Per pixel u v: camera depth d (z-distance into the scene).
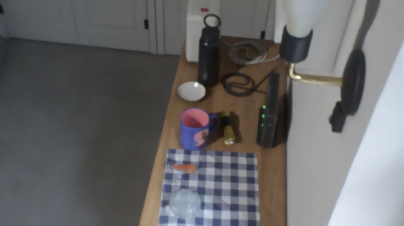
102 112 2.695
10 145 2.512
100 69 2.945
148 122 2.654
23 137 2.552
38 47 3.068
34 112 2.678
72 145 2.524
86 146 2.522
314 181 0.981
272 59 1.804
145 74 2.928
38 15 2.962
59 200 2.292
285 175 1.442
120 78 2.895
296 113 1.374
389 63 0.579
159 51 3.045
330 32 0.849
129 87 2.843
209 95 1.666
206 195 1.379
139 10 2.845
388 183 0.718
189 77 1.727
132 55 3.048
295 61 0.685
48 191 2.325
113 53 3.055
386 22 0.611
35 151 2.490
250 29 2.845
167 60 3.026
